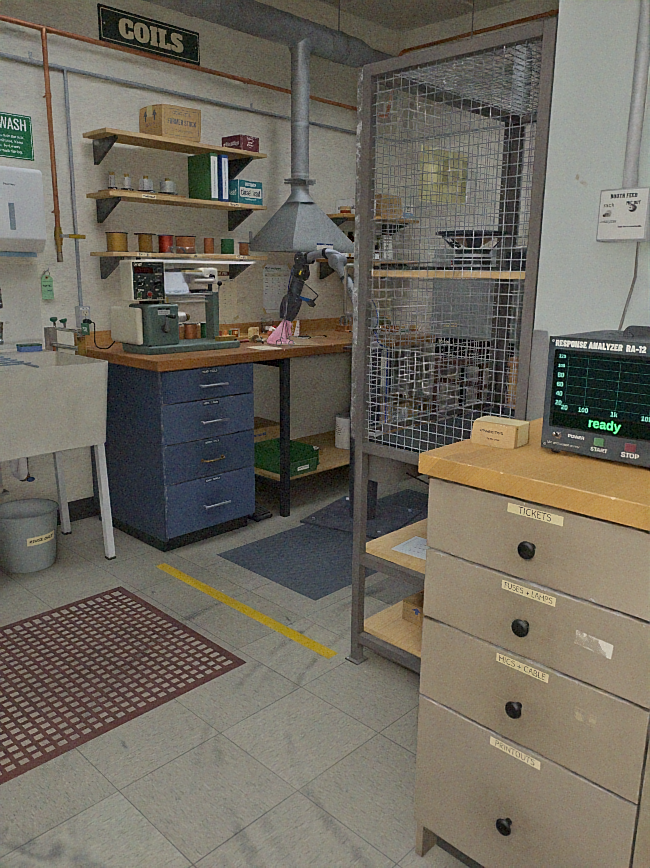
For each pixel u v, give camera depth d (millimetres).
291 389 4402
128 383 3059
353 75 4334
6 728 1897
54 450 2726
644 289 1422
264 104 3885
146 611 2560
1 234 2881
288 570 2917
